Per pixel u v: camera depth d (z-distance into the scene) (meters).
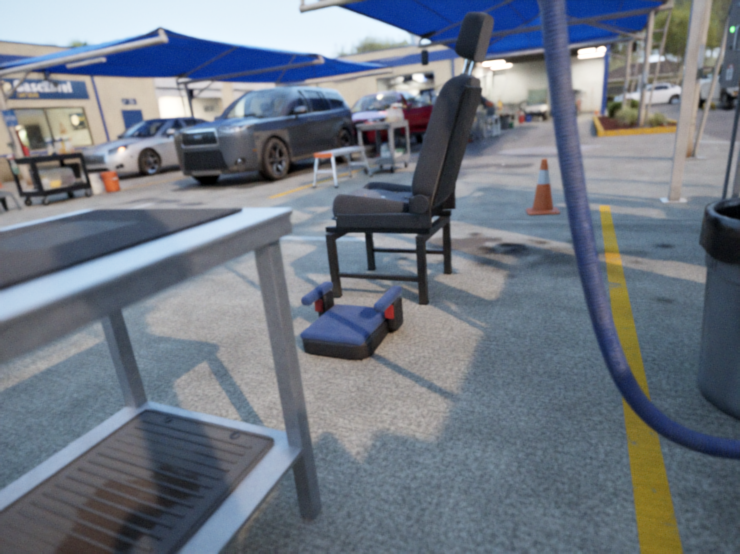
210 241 0.727
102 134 18.153
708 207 1.364
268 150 8.159
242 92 25.287
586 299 0.963
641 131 10.963
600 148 8.795
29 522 0.917
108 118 18.345
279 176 8.474
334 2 7.587
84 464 1.069
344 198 2.356
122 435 1.161
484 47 2.121
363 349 1.849
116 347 1.221
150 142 12.191
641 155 7.258
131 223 0.867
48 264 0.619
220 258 0.757
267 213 0.894
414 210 2.190
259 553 1.059
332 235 2.433
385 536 1.072
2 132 15.031
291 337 0.996
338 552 1.043
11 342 0.481
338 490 1.218
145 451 1.094
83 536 0.868
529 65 30.309
